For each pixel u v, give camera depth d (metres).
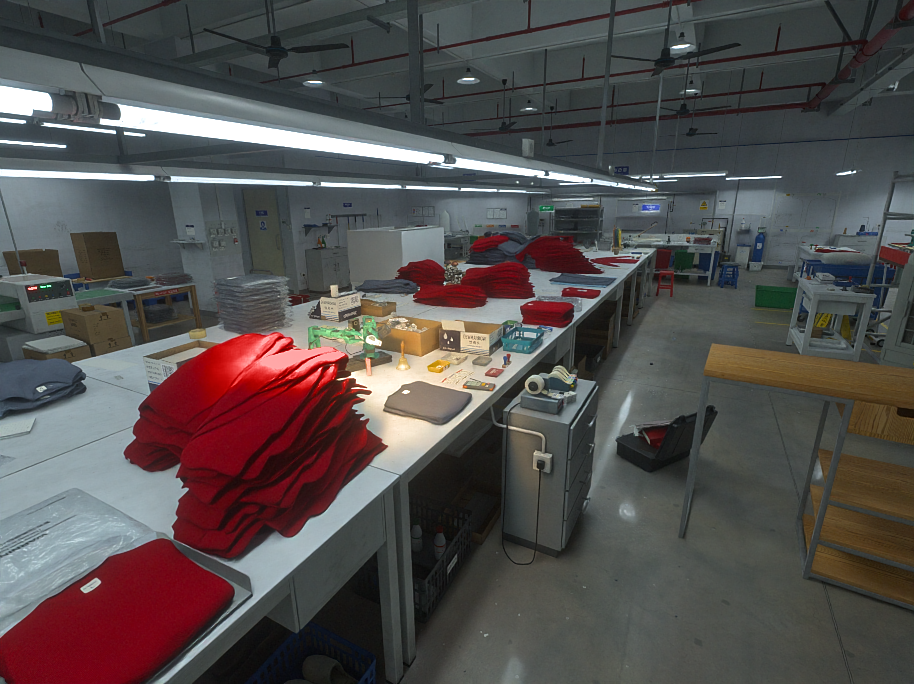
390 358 2.678
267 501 1.245
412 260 6.306
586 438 2.512
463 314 3.794
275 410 1.369
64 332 5.488
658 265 10.949
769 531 2.576
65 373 2.225
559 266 5.927
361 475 1.568
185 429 1.548
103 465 1.652
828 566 2.242
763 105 10.929
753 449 3.418
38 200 7.604
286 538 1.277
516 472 2.376
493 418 2.336
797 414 3.959
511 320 3.460
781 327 6.613
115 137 8.455
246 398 1.419
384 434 1.843
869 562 2.263
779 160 11.408
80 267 8.013
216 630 1.003
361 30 8.544
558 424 2.191
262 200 9.330
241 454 1.238
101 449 1.762
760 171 11.643
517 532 2.472
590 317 5.786
